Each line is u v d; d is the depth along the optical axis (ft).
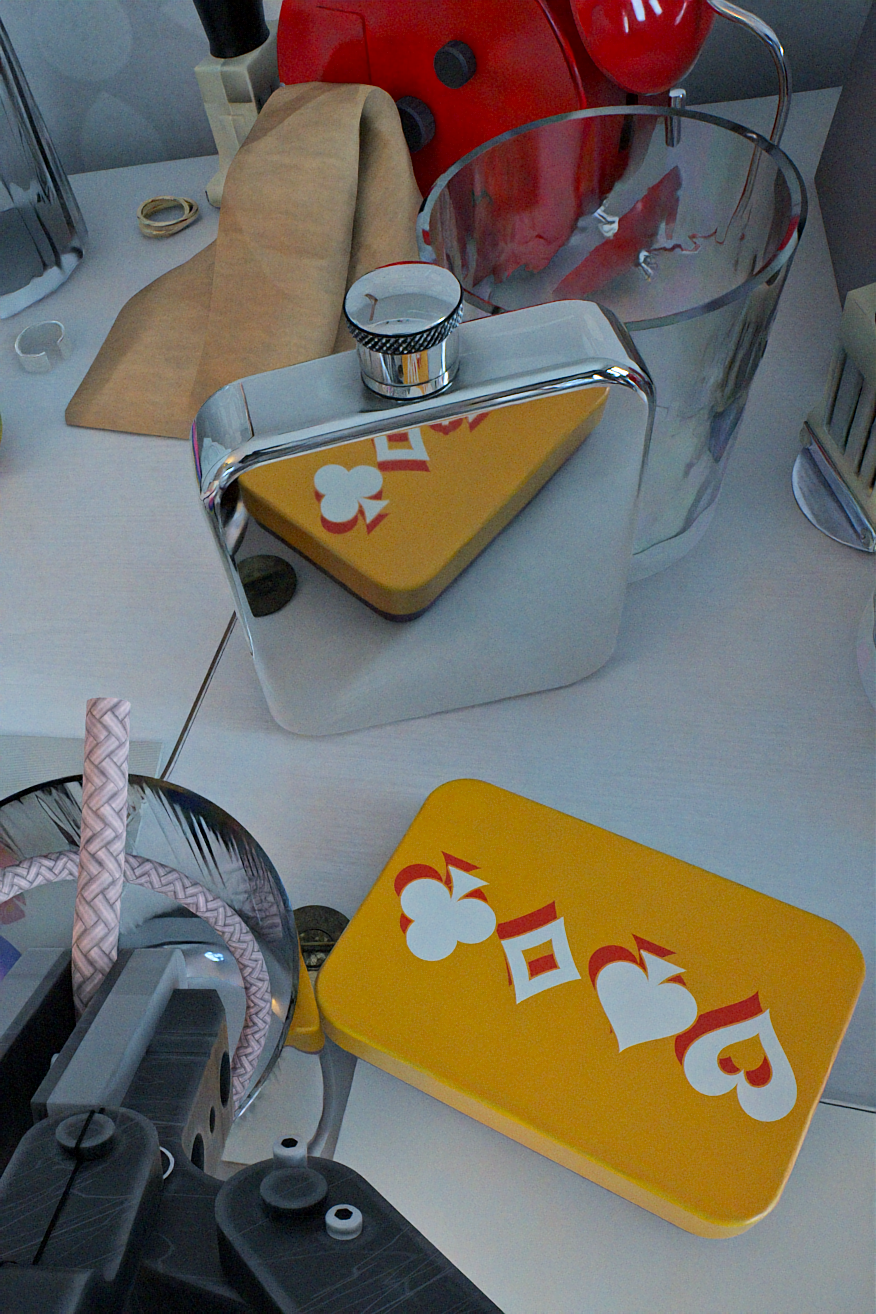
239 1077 0.724
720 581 0.852
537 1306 0.641
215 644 0.989
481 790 0.767
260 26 1.097
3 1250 0.240
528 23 0.799
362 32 0.926
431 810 0.770
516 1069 0.646
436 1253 0.219
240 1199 0.248
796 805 0.750
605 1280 0.635
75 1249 0.238
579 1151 0.607
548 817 0.739
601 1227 0.650
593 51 0.766
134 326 1.166
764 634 0.818
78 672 1.025
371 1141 0.725
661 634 0.849
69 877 0.625
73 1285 0.203
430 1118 0.719
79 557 1.094
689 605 0.852
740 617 0.832
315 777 0.894
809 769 0.758
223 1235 0.238
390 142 0.930
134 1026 0.348
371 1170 0.716
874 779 0.738
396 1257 0.220
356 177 0.944
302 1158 0.251
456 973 0.694
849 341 0.736
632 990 0.651
